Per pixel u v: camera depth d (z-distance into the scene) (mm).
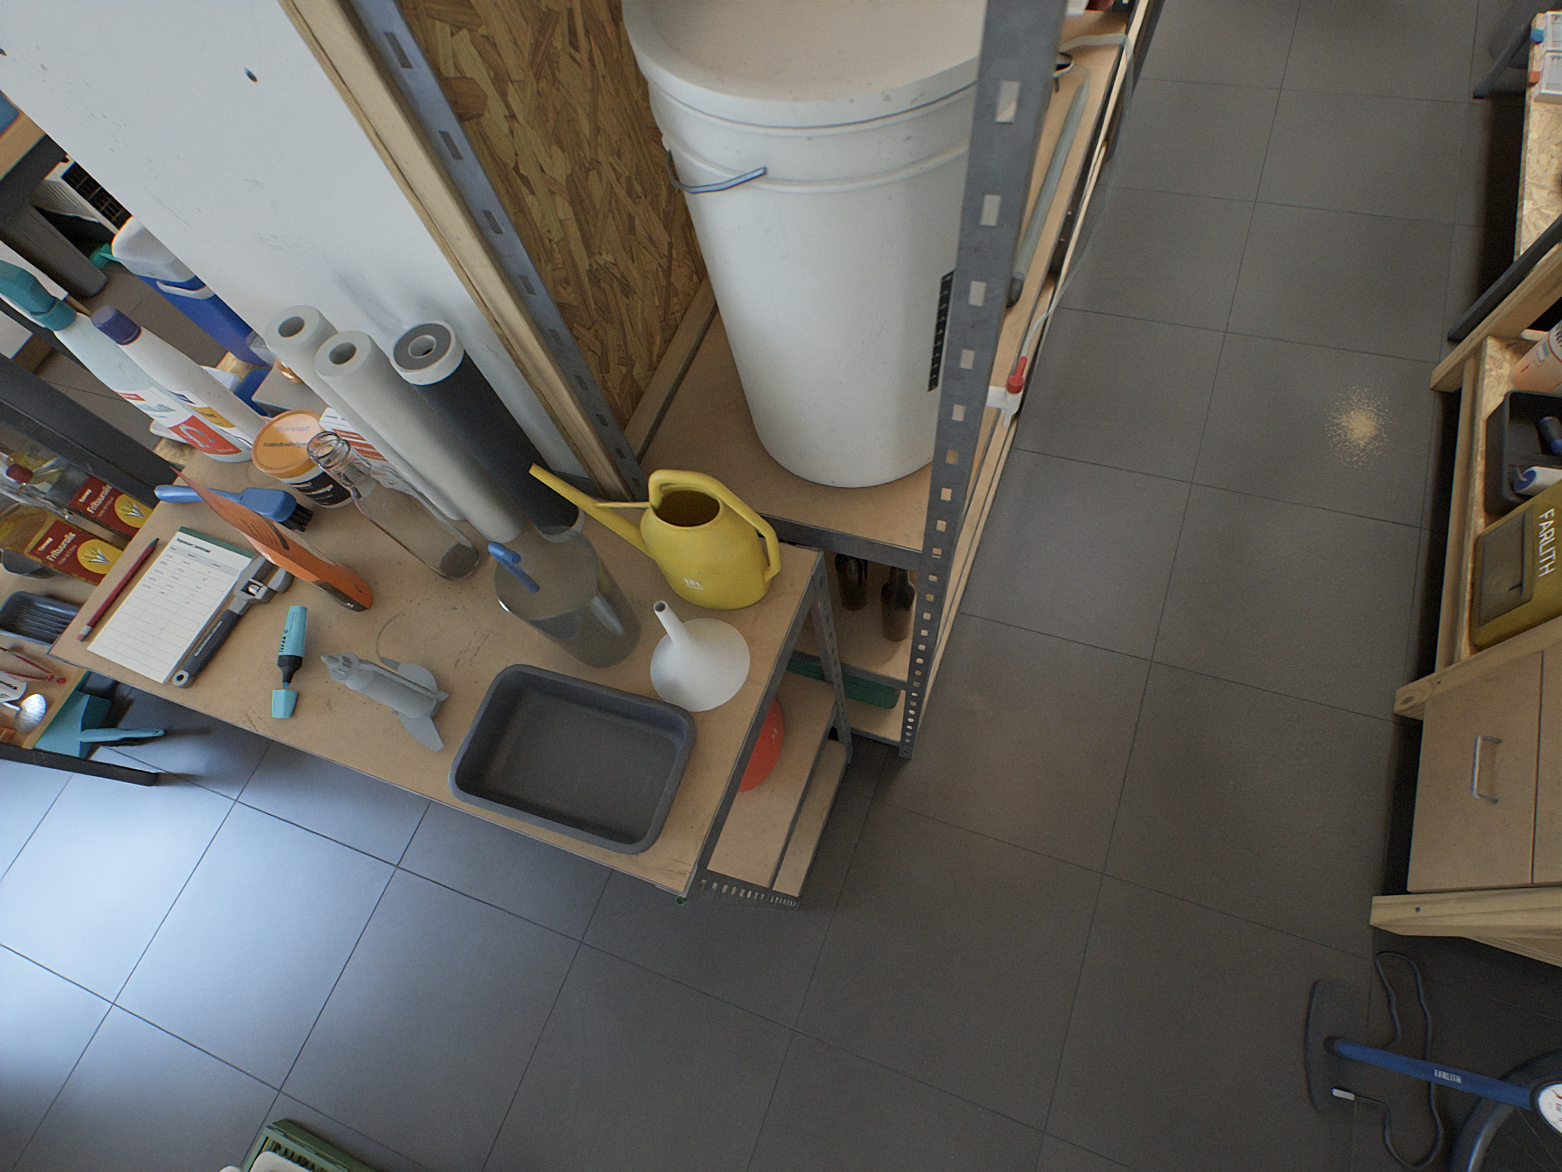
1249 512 1665
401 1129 1429
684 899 1167
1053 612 1639
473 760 654
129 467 1698
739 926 1484
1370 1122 1237
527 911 1551
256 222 565
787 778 1092
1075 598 1644
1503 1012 1268
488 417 593
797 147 406
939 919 1440
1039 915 1419
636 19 422
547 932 1529
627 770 663
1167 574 1637
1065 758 1520
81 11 431
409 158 449
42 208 2487
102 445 1636
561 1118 1400
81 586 1635
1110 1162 1264
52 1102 1535
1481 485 1436
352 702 730
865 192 430
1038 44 290
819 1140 1332
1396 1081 1253
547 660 718
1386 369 1751
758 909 1491
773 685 701
